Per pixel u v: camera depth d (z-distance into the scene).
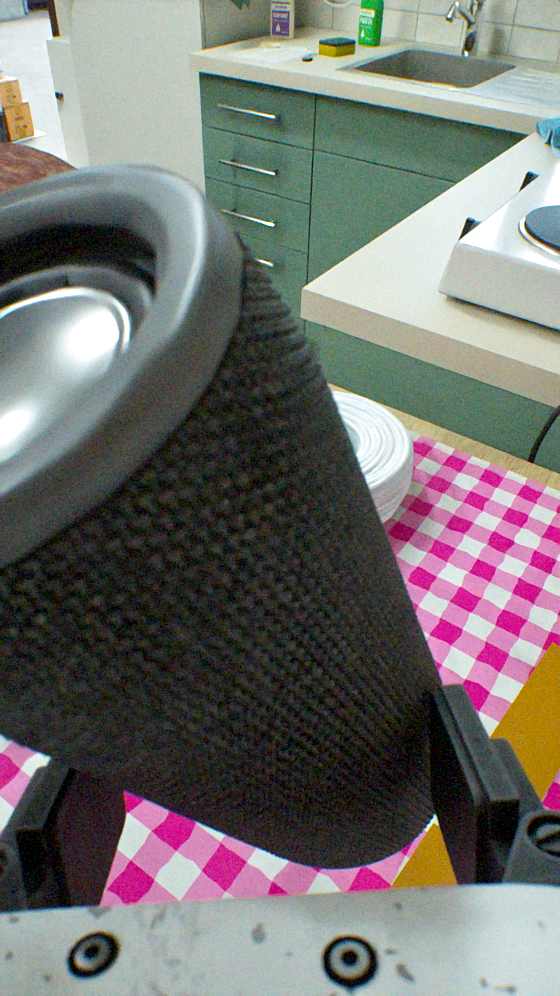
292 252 2.064
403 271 0.866
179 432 0.063
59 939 0.077
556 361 0.717
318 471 0.082
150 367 0.061
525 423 0.757
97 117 2.274
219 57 1.804
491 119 1.501
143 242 0.082
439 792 0.144
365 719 0.116
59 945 0.076
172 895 0.391
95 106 2.252
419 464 0.679
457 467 0.677
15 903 0.100
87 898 0.125
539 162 1.210
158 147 2.202
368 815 0.148
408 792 0.158
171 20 1.910
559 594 0.562
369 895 0.080
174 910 0.080
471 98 1.542
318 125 1.779
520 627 0.536
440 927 0.075
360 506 0.101
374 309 0.790
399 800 0.154
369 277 0.850
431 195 1.716
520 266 0.728
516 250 0.742
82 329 0.084
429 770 0.167
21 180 2.032
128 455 0.060
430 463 0.681
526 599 0.557
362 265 0.875
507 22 1.880
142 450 0.061
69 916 0.080
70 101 2.793
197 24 1.873
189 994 0.069
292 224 2.005
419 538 0.605
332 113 1.738
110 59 2.107
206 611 0.074
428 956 0.072
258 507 0.073
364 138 1.728
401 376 0.818
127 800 0.431
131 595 0.067
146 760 0.091
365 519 0.101
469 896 0.079
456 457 0.688
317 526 0.082
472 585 0.567
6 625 0.065
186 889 0.394
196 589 0.071
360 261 0.884
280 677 0.090
